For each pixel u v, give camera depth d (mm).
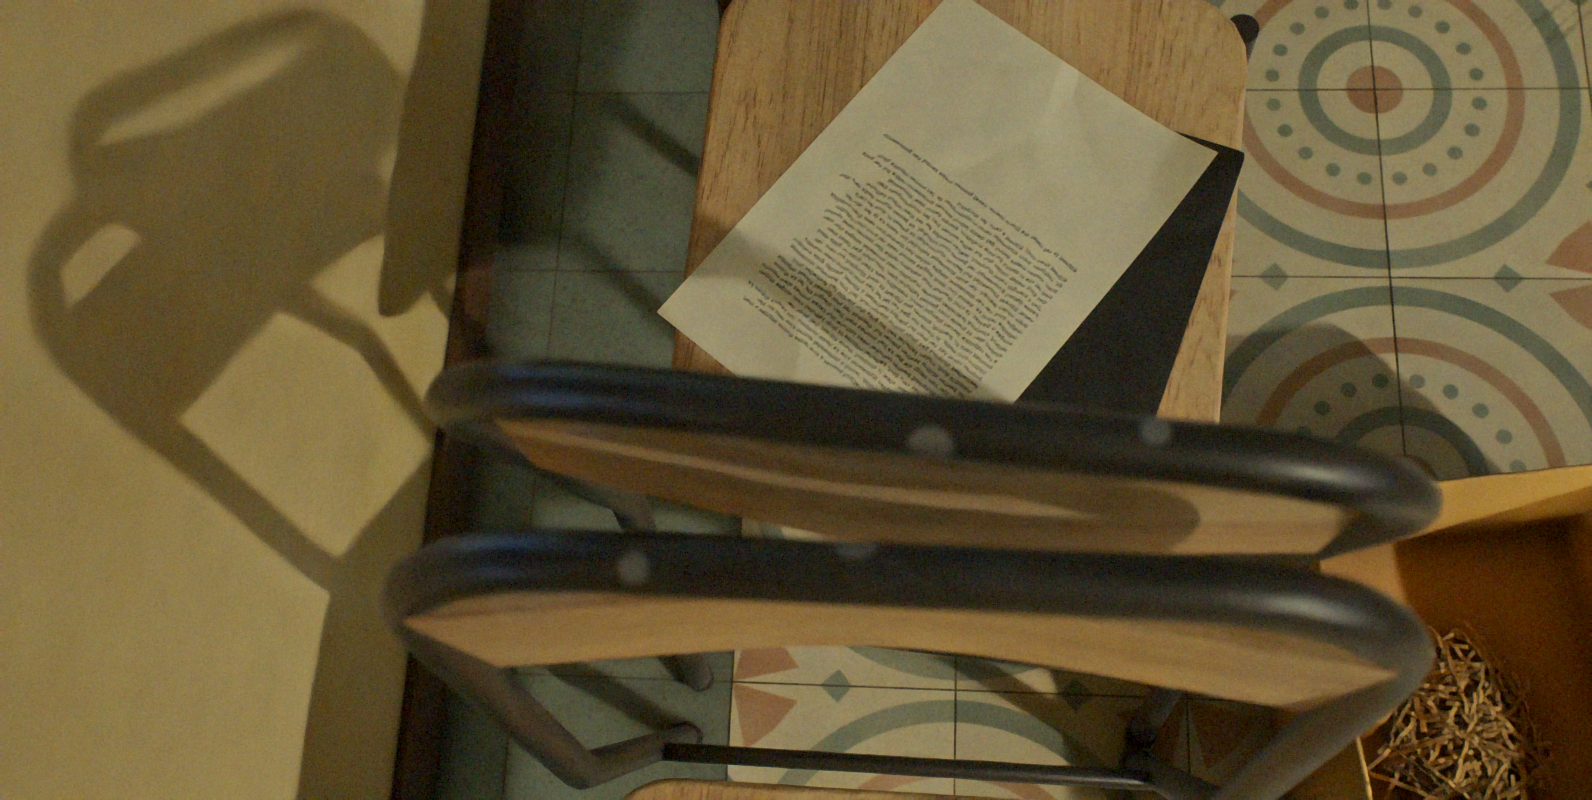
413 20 1216
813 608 517
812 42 941
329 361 1059
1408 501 467
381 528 1166
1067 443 451
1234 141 893
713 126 929
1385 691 497
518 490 1345
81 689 755
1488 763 1134
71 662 745
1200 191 885
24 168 699
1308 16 1422
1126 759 1198
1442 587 1241
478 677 594
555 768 750
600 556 452
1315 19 1420
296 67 995
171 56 832
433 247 1275
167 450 836
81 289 748
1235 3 1434
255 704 952
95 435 763
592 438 556
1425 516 484
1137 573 436
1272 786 657
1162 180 885
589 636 554
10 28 687
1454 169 1360
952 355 866
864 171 908
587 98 1466
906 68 928
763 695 1268
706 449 524
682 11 1487
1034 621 501
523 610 499
